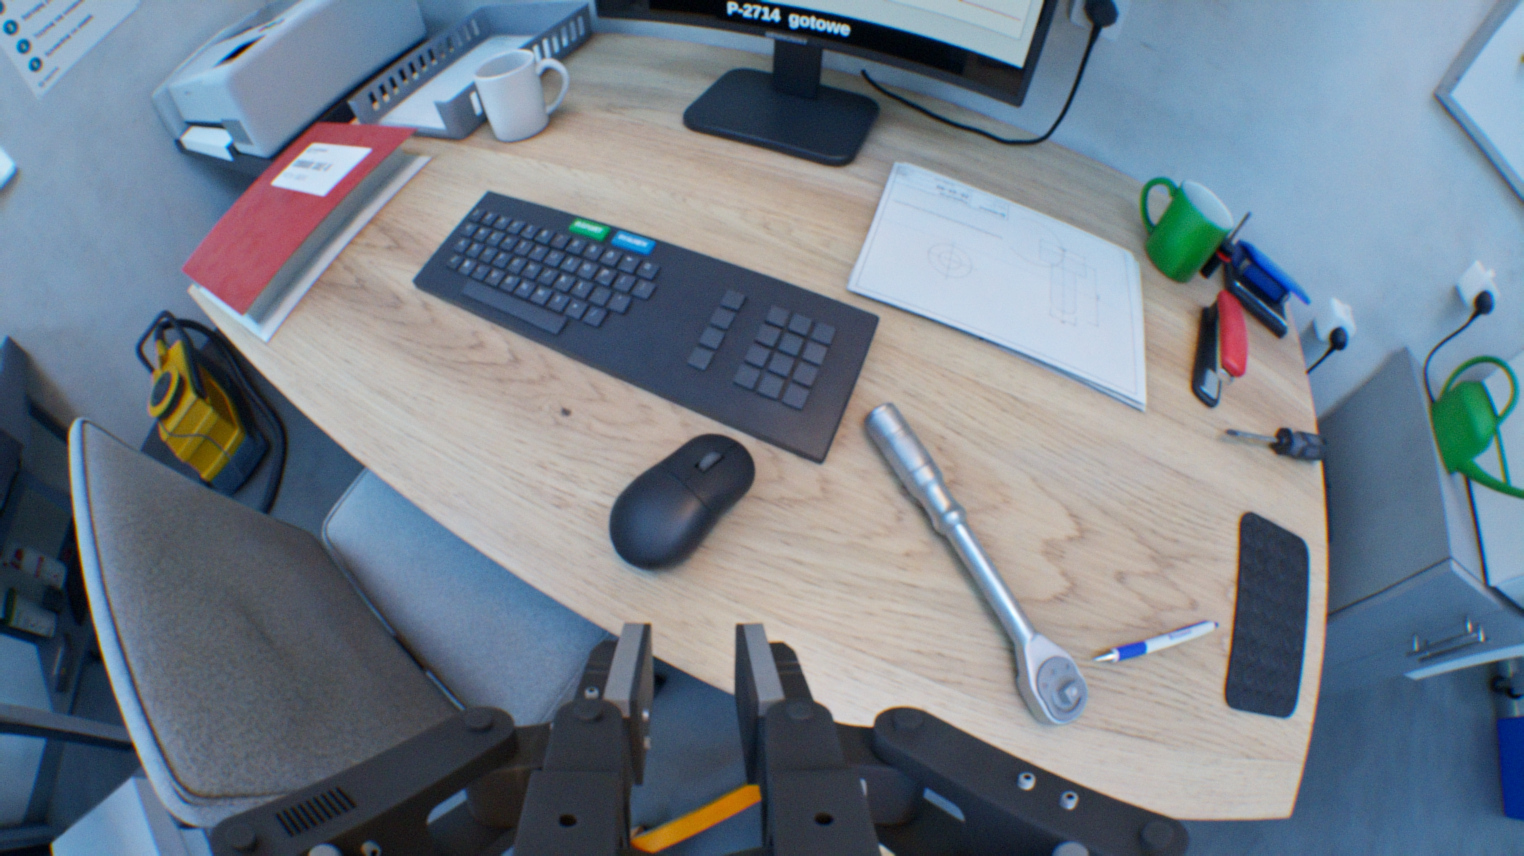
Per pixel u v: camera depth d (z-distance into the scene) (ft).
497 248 1.521
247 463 3.530
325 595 1.487
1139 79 1.561
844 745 0.256
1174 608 0.969
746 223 1.625
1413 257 0.941
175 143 2.801
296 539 1.698
